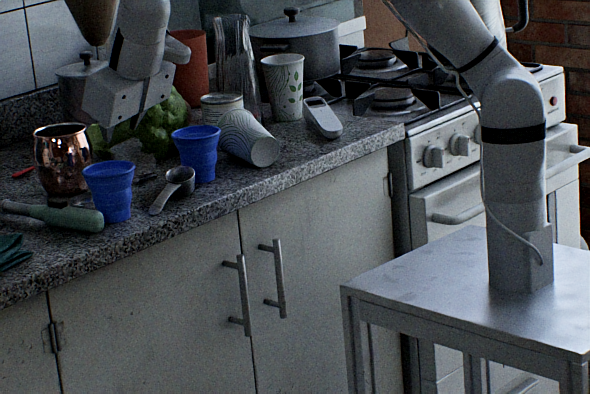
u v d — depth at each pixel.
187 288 2.172
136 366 2.116
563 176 2.860
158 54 1.922
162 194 2.124
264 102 2.762
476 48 2.076
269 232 2.295
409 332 2.139
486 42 2.079
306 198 2.352
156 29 1.890
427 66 2.913
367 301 2.192
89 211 2.036
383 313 2.169
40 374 1.979
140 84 1.944
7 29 2.525
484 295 2.127
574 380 1.925
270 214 2.290
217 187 2.198
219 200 2.144
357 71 2.960
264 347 2.327
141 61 1.911
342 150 2.345
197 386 2.221
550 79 2.820
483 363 2.462
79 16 2.140
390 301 2.147
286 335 2.365
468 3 2.048
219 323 2.238
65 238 2.030
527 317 2.035
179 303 2.164
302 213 2.350
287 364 2.378
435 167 2.542
